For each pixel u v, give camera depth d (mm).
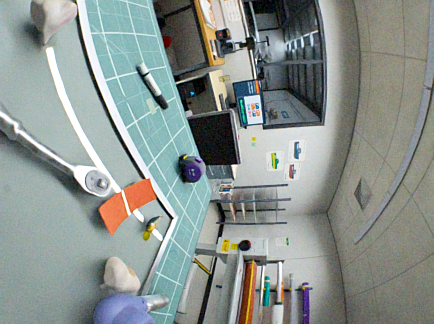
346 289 1595
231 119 1004
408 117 742
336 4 924
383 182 1237
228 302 1049
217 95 1506
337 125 1920
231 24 1424
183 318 1528
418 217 606
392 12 399
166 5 1304
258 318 1059
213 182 2514
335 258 2229
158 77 354
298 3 5751
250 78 1815
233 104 1946
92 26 142
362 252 1483
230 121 1006
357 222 1780
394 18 420
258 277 2421
